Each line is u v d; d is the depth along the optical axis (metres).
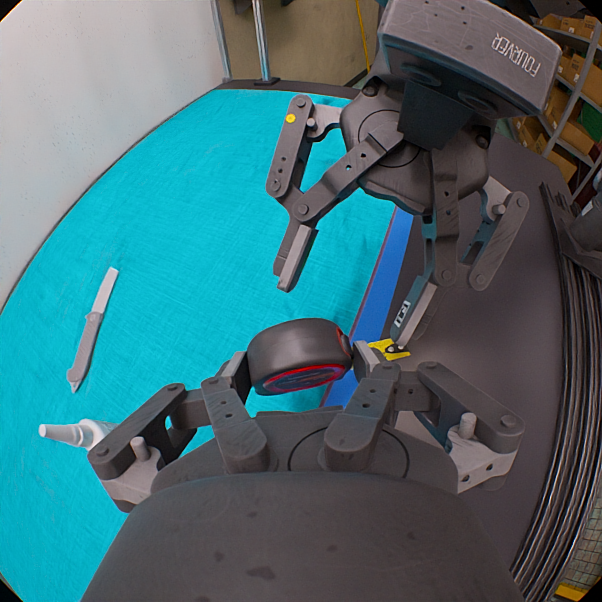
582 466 0.156
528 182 0.401
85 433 0.160
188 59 0.509
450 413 0.081
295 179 0.145
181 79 0.534
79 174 0.420
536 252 0.318
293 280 0.146
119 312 0.301
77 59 0.255
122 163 0.475
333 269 0.314
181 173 0.424
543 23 0.804
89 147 0.410
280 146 0.124
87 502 0.189
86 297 0.315
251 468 0.056
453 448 0.065
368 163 0.112
